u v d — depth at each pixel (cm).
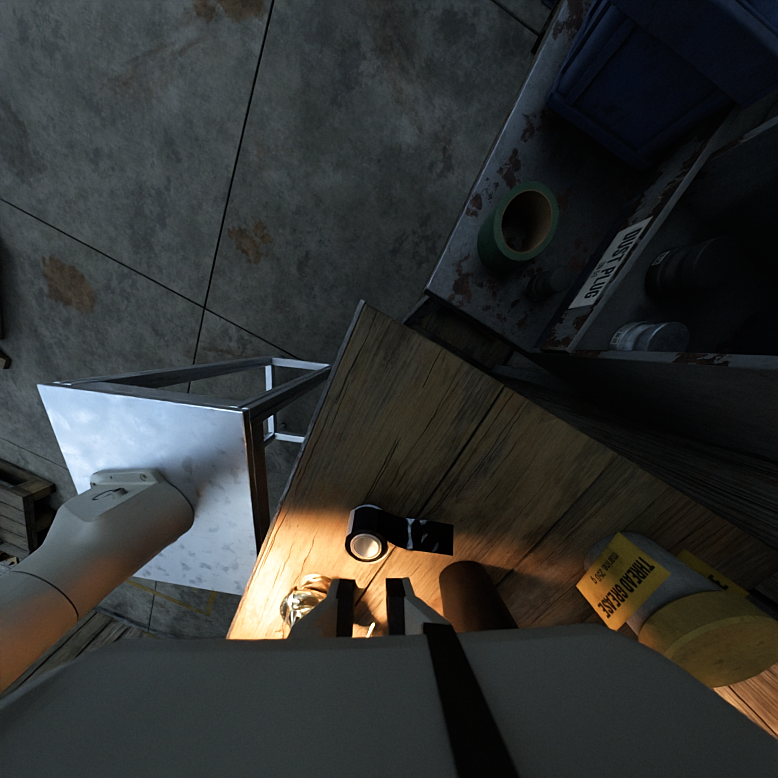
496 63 72.0
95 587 23.4
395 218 87.5
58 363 113.9
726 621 12.2
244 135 81.5
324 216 88.5
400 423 16.8
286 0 69.9
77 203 90.9
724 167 19.5
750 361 12.7
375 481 18.5
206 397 33.9
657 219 21.5
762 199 20.0
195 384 113.4
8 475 140.5
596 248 29.2
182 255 95.3
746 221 22.0
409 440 17.2
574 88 21.9
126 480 33.0
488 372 87.0
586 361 24.8
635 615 15.5
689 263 22.2
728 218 22.6
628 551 16.7
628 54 18.6
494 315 32.5
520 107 25.3
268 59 74.6
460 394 15.9
